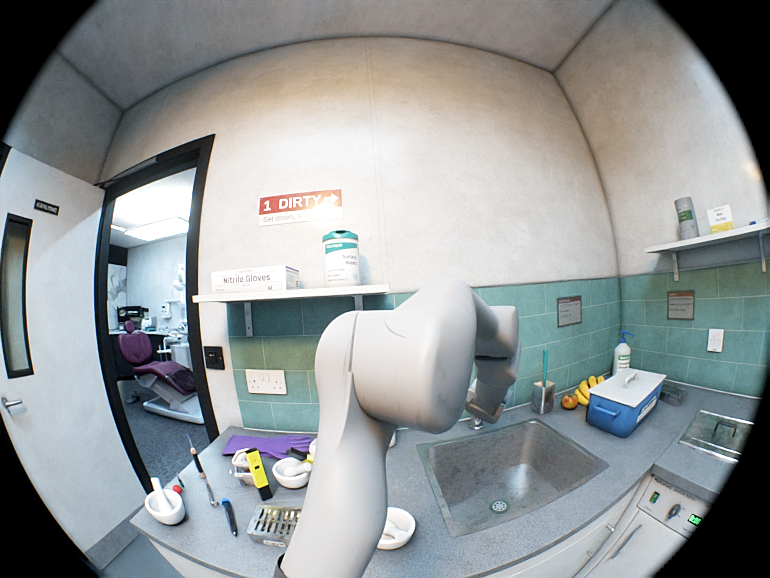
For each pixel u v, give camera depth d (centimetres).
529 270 84.8
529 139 88.3
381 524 8.7
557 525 22.9
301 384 78.4
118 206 200.4
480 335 24.0
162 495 26.1
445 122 86.3
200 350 76.6
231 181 81.1
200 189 79.2
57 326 45.0
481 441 66.6
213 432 74.9
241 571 17.6
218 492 39.1
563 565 20.8
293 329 79.2
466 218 84.4
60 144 33.8
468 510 50.2
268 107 83.2
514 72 91.1
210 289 78.9
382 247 82.4
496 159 86.5
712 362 24.7
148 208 238.7
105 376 76.6
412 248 83.0
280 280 62.9
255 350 78.2
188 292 77.3
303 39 84.5
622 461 29.8
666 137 38.0
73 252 57.8
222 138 81.7
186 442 171.0
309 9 64.3
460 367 11.2
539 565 20.8
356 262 68.0
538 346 83.0
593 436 46.3
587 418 54.6
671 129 33.0
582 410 62.9
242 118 82.5
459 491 59.9
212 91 82.6
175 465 129.6
